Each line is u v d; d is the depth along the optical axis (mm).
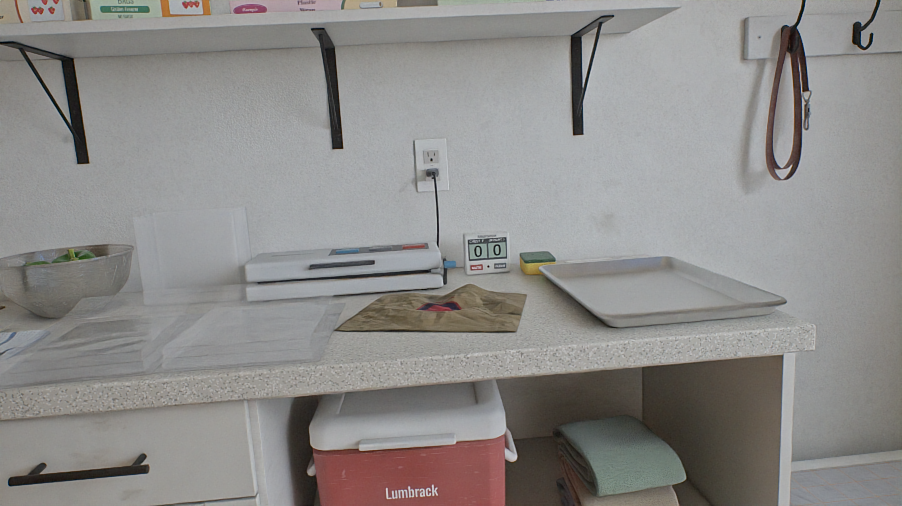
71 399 806
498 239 1336
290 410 1112
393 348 883
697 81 1427
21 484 800
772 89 1412
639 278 1219
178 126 1349
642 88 1419
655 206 1467
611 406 1509
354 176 1397
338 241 1418
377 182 1404
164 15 1132
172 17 1072
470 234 1340
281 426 1027
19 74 1305
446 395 1094
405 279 1214
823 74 1449
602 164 1440
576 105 1409
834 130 1473
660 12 1181
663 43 1406
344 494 1015
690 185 1466
